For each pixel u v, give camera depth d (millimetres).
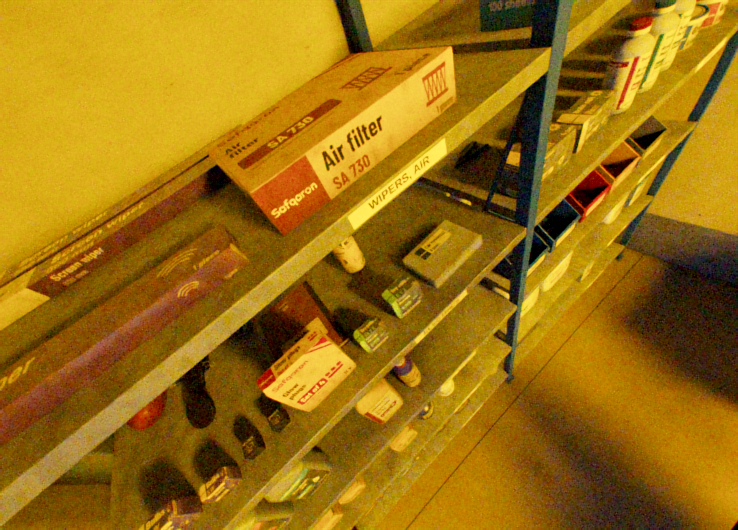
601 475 1162
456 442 1384
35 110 430
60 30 409
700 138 1149
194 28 483
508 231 607
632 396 1274
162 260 366
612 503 1111
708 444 1122
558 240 899
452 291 566
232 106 565
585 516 1113
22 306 396
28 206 472
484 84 356
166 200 426
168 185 459
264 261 287
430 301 569
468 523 1205
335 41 620
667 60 729
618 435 1214
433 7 682
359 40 606
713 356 1271
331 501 715
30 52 404
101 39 433
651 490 1099
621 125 684
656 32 638
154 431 609
